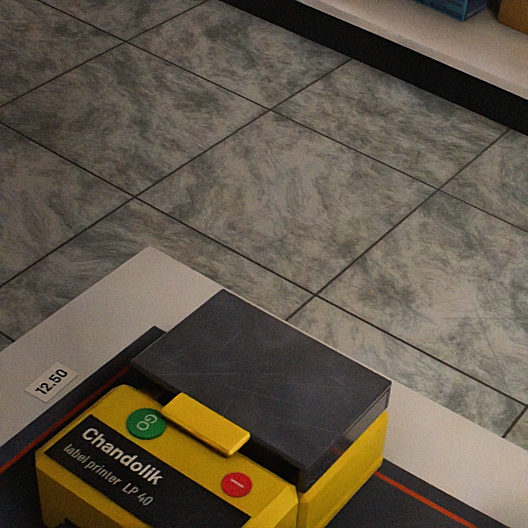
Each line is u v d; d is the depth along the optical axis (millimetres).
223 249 1668
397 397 623
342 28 2146
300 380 537
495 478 590
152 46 2077
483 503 576
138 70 2004
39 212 1653
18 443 545
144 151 1819
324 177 1853
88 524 481
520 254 1789
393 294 1661
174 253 1641
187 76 2017
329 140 1938
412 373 1543
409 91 2110
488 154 1993
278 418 516
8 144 1767
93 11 2142
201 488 483
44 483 484
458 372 1560
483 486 584
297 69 2101
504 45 2081
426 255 1745
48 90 1906
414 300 1659
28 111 1847
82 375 590
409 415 614
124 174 1763
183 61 2054
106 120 1867
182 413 506
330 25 2156
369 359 1548
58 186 1709
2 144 1764
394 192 1856
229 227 1710
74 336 610
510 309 1683
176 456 494
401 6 2130
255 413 515
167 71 2018
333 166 1881
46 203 1672
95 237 1634
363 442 542
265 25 2210
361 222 1779
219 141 1878
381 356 1557
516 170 1970
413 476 581
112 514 468
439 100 2104
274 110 1980
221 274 1625
